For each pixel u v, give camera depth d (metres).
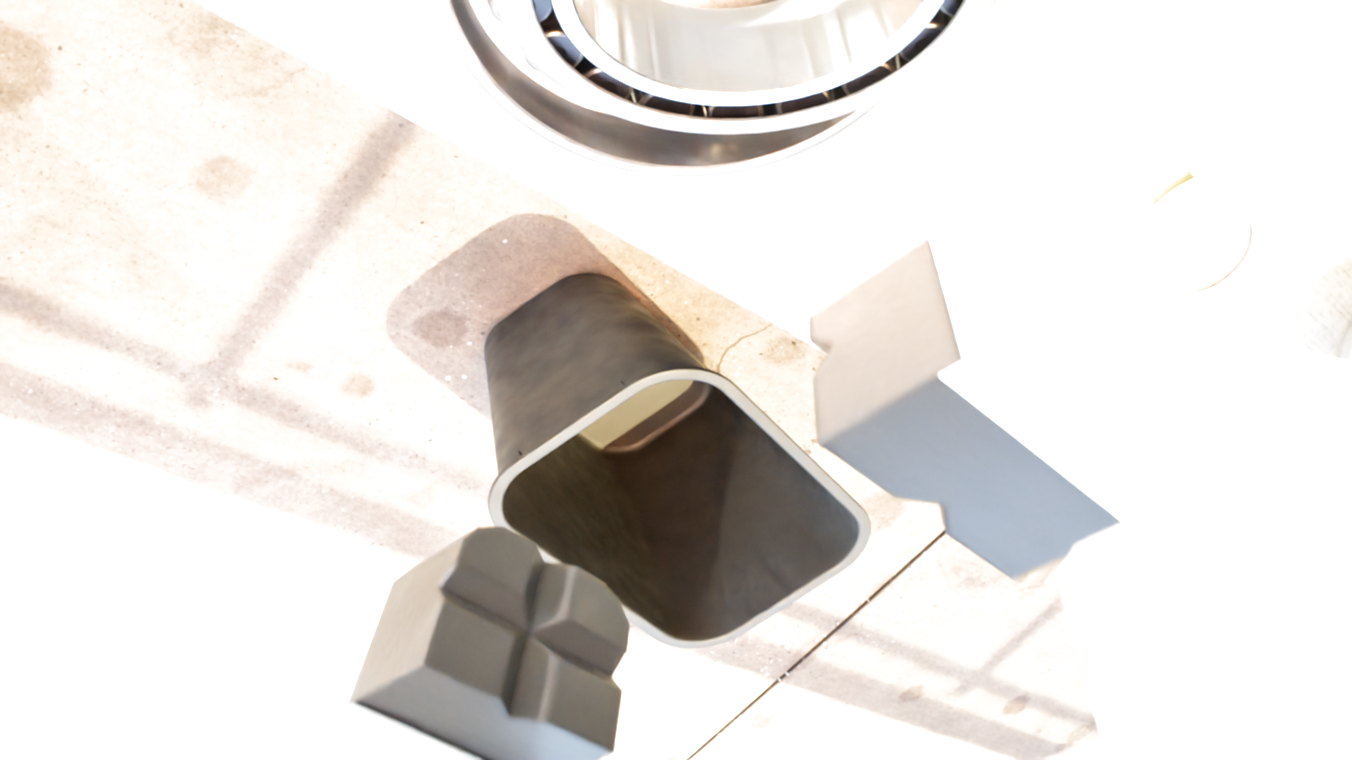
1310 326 0.413
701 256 0.326
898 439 0.059
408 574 0.090
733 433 1.388
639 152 0.278
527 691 0.083
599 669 0.090
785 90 0.256
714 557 1.271
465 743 0.084
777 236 0.329
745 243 0.327
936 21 0.244
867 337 0.063
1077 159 0.341
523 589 0.088
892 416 0.058
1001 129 0.328
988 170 0.335
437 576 0.085
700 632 1.190
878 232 0.337
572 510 1.201
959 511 0.063
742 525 1.280
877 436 0.059
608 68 0.245
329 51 0.266
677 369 0.973
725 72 0.260
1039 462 0.059
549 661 0.085
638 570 1.237
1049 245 0.065
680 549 1.303
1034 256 0.059
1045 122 0.330
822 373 0.064
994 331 0.054
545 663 0.085
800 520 1.238
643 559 1.273
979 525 0.063
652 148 0.282
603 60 0.243
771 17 0.269
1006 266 0.057
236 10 0.254
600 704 0.086
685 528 1.326
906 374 0.058
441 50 0.273
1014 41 0.312
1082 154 0.341
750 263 0.332
